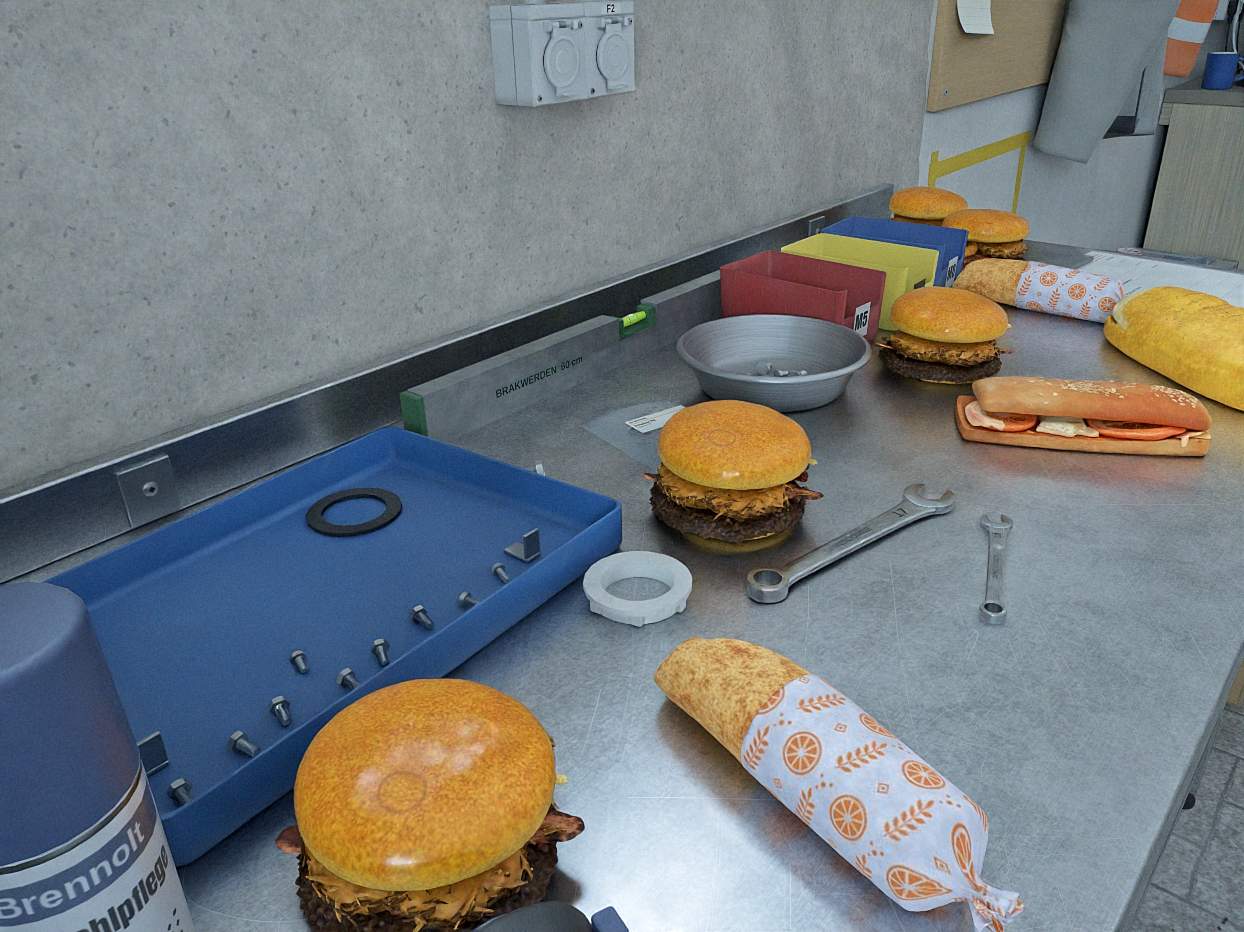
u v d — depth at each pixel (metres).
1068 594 0.641
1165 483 0.775
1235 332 0.912
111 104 0.688
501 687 0.570
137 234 0.726
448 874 0.385
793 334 1.030
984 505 0.750
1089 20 1.925
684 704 0.519
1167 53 2.591
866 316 1.058
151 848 0.334
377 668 0.584
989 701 0.550
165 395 0.776
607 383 0.993
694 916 0.429
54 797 0.294
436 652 0.564
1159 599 0.634
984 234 1.272
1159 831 0.465
